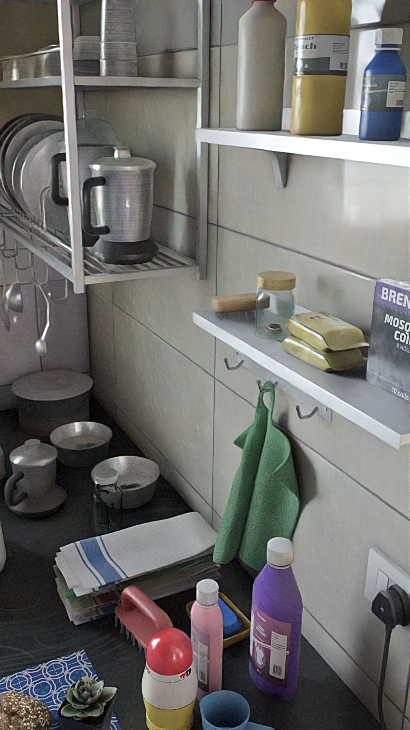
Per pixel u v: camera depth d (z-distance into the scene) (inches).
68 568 50.17
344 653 43.91
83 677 40.37
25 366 82.08
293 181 41.17
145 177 50.99
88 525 60.60
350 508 40.97
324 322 35.91
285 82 40.39
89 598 49.83
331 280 39.29
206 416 57.25
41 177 61.86
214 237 51.23
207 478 58.96
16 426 78.73
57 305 81.39
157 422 67.71
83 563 50.25
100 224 52.44
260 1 36.45
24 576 54.04
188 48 50.43
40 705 40.96
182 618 49.86
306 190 40.15
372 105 29.49
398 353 31.89
